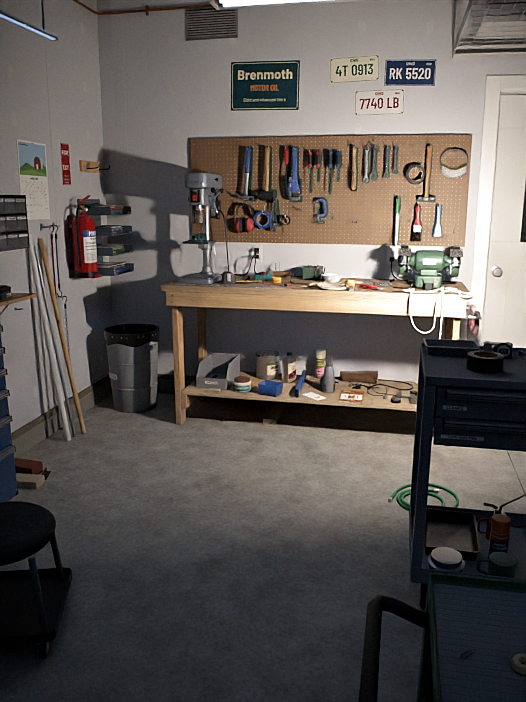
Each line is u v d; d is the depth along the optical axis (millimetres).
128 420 3956
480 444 1868
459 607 836
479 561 2027
